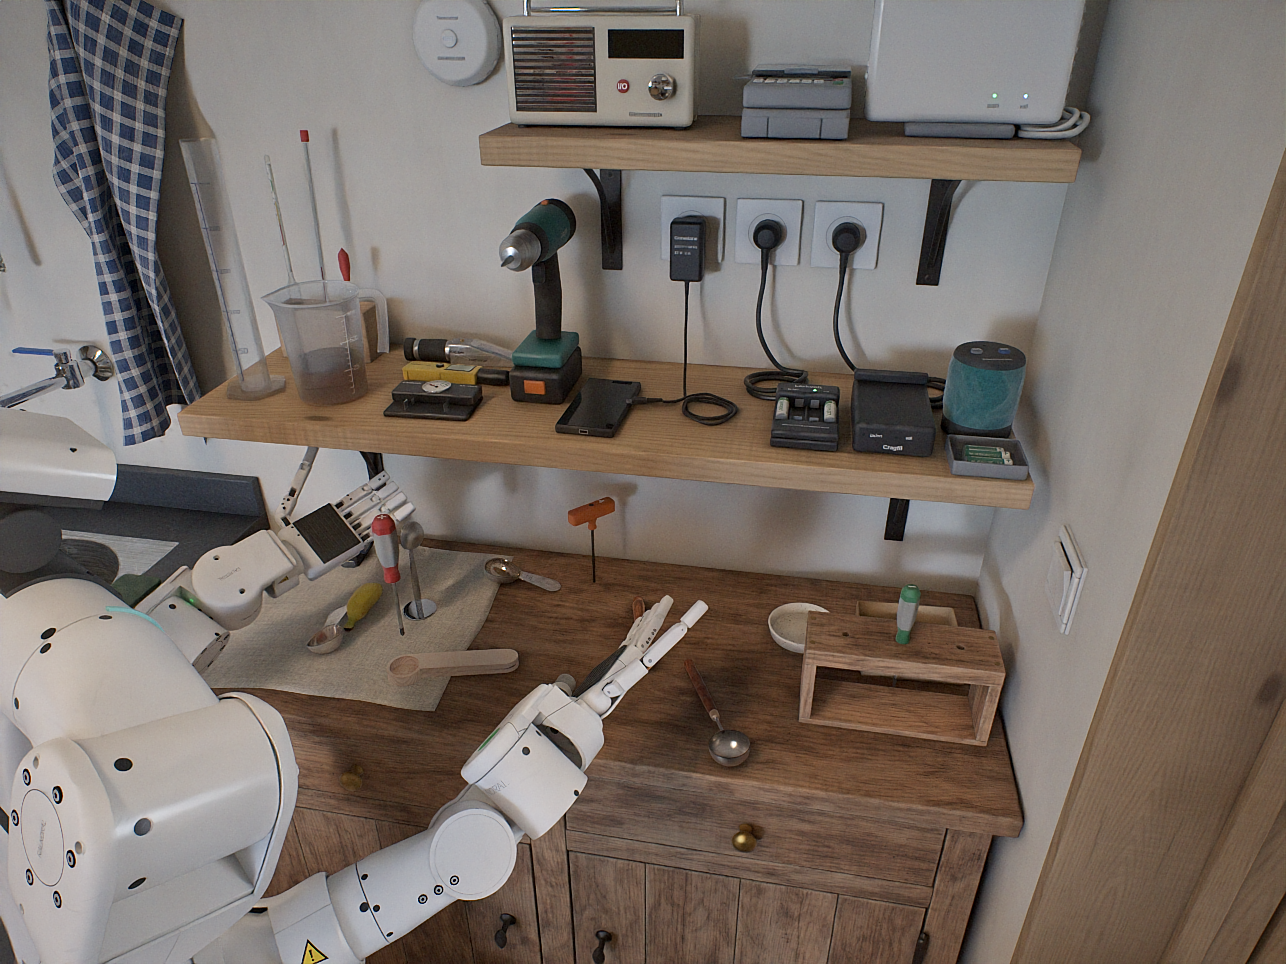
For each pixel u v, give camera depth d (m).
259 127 1.221
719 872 1.164
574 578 1.397
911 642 1.075
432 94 1.156
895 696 1.151
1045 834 0.928
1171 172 0.756
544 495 1.434
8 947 0.870
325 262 1.303
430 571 1.414
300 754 1.207
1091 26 0.986
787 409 1.069
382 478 1.256
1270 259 0.580
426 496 1.479
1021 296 1.142
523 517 1.463
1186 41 0.749
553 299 1.143
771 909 1.181
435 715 1.136
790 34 1.045
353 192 1.242
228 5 1.149
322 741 1.185
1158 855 0.852
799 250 1.166
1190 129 0.724
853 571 1.394
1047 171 0.877
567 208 1.131
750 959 1.243
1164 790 0.812
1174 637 0.732
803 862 1.124
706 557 1.434
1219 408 0.634
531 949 1.332
